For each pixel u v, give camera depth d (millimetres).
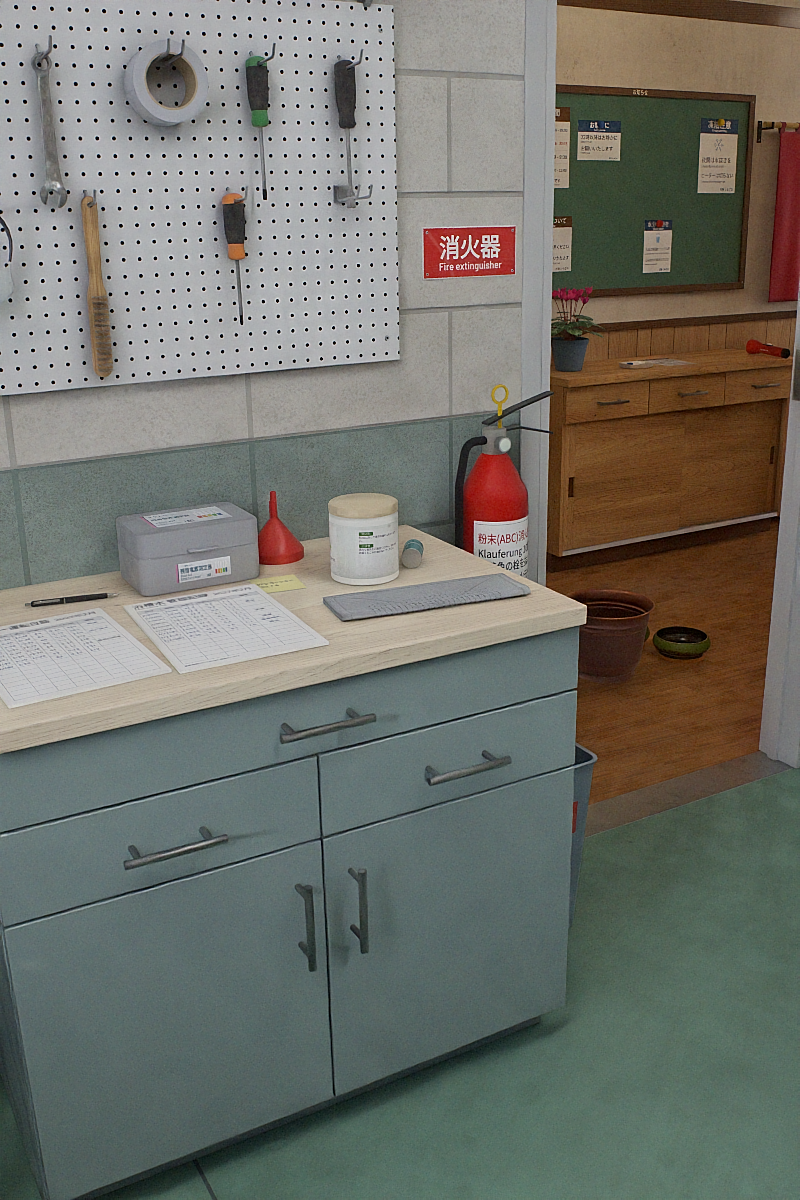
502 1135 1782
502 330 2156
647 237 4700
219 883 1547
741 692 3402
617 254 4651
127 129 1714
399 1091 1879
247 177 1822
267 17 1767
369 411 2068
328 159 1879
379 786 1632
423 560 1943
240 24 1750
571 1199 1659
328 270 1932
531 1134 1783
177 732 1454
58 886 1432
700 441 4707
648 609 3515
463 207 2047
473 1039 1867
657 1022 2027
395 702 1605
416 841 1693
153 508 1922
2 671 1490
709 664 3616
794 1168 1701
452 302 2088
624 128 4503
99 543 1893
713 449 4754
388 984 1744
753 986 2114
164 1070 1587
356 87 1867
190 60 1676
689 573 4513
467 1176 1705
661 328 4880
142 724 1428
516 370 2195
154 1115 1600
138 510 1910
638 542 4728
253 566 1852
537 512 2305
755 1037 1981
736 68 4700
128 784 1441
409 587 1773
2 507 1801
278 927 1614
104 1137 1569
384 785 1636
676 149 4651
